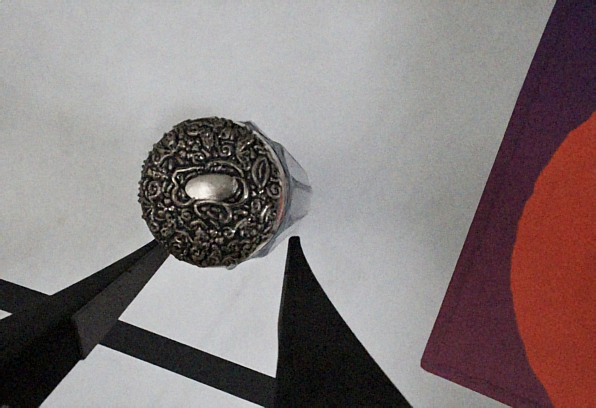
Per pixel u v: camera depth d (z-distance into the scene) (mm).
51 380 78
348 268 235
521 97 217
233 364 248
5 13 268
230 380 248
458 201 224
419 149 227
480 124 221
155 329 256
